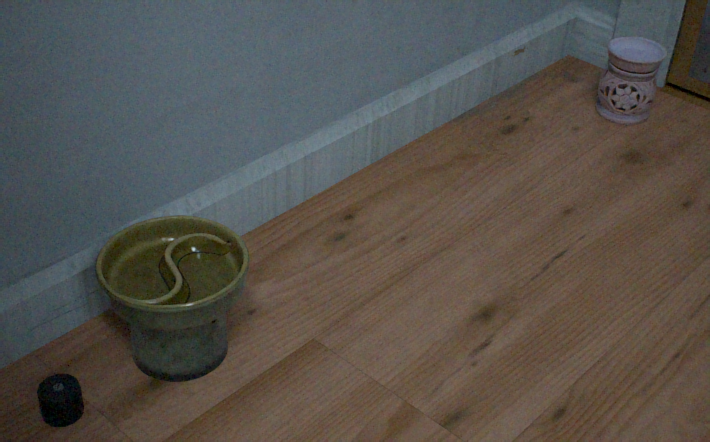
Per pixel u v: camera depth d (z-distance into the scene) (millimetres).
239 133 911
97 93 764
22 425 751
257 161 944
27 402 770
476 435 766
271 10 871
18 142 729
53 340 829
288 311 873
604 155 1119
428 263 940
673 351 856
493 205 1025
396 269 930
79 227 812
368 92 1037
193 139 868
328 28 941
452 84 1135
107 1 733
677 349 858
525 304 898
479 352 843
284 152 964
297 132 976
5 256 766
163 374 791
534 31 1237
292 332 851
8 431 746
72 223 804
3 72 693
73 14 716
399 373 817
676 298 915
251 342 839
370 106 1043
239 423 764
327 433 760
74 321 838
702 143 1152
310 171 1000
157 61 796
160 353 778
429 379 813
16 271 782
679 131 1172
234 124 900
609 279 934
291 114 956
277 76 916
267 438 753
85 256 822
